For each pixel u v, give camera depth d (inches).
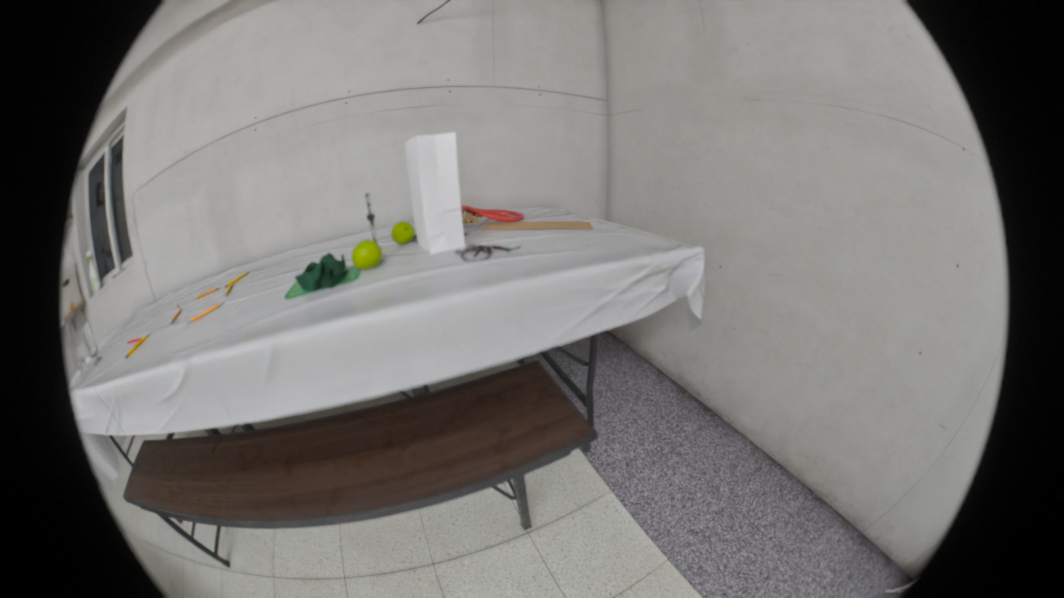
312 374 12.89
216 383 9.47
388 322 13.74
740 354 34.12
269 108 22.68
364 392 14.80
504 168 43.93
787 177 22.52
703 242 37.05
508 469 17.63
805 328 24.14
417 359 15.74
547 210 46.43
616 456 34.89
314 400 13.35
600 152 50.30
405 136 35.06
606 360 55.12
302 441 17.52
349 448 17.98
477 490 17.97
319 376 13.16
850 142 13.46
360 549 20.64
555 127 44.52
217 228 24.55
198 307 16.07
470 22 30.43
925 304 8.37
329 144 30.18
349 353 13.52
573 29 37.04
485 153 41.54
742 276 32.08
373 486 15.29
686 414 40.17
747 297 31.88
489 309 16.30
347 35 23.45
